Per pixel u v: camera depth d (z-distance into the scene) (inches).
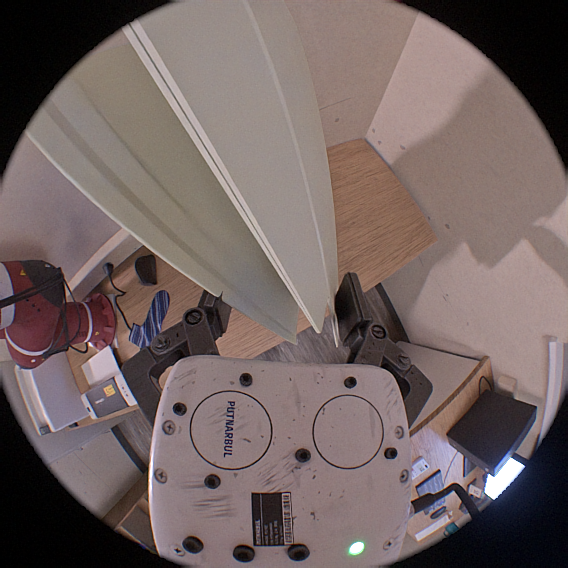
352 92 14.03
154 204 2.23
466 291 20.26
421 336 36.67
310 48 7.98
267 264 6.39
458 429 15.22
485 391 16.53
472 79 5.22
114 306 19.54
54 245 10.26
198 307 3.83
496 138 7.31
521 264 10.43
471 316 20.56
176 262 2.69
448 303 24.93
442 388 21.40
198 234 3.21
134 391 2.40
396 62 9.93
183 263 2.84
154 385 2.61
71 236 11.50
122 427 41.68
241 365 2.64
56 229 9.40
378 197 21.66
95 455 24.98
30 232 6.87
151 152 2.01
